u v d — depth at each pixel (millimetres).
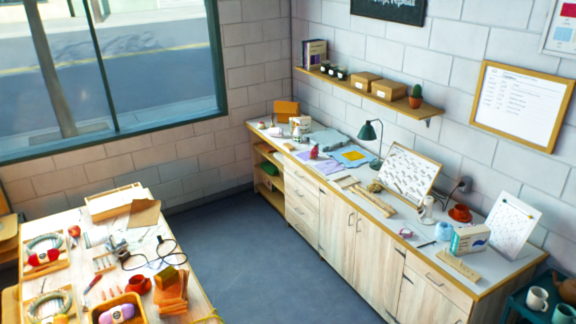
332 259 3271
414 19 2630
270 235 3826
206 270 3432
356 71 3294
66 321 2017
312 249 3636
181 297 2033
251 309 3053
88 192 3601
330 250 3260
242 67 3884
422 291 2395
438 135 2727
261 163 4248
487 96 2321
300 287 3237
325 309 3037
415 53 2712
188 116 3893
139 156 3711
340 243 3089
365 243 2788
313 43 3429
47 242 2641
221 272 3407
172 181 3995
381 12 2866
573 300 1972
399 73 2887
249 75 3959
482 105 2364
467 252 2256
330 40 3485
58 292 2232
